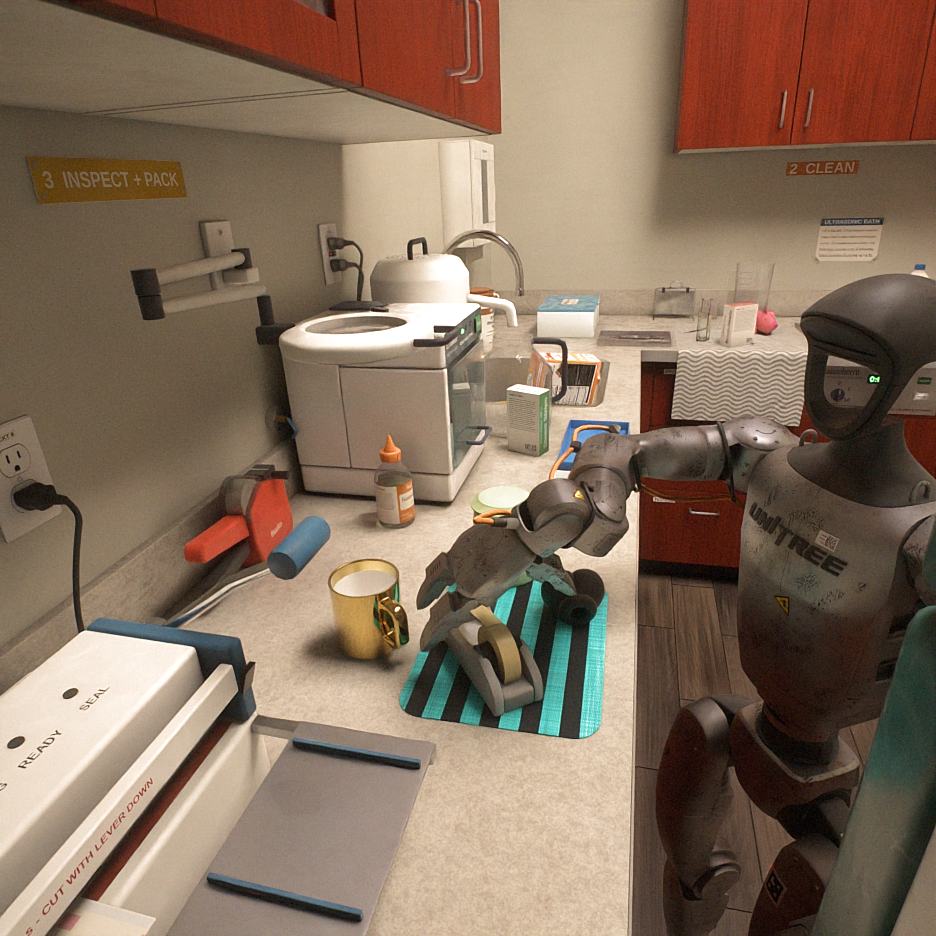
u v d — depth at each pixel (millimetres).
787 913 722
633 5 2180
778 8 1836
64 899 363
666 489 2270
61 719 447
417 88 748
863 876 243
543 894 485
